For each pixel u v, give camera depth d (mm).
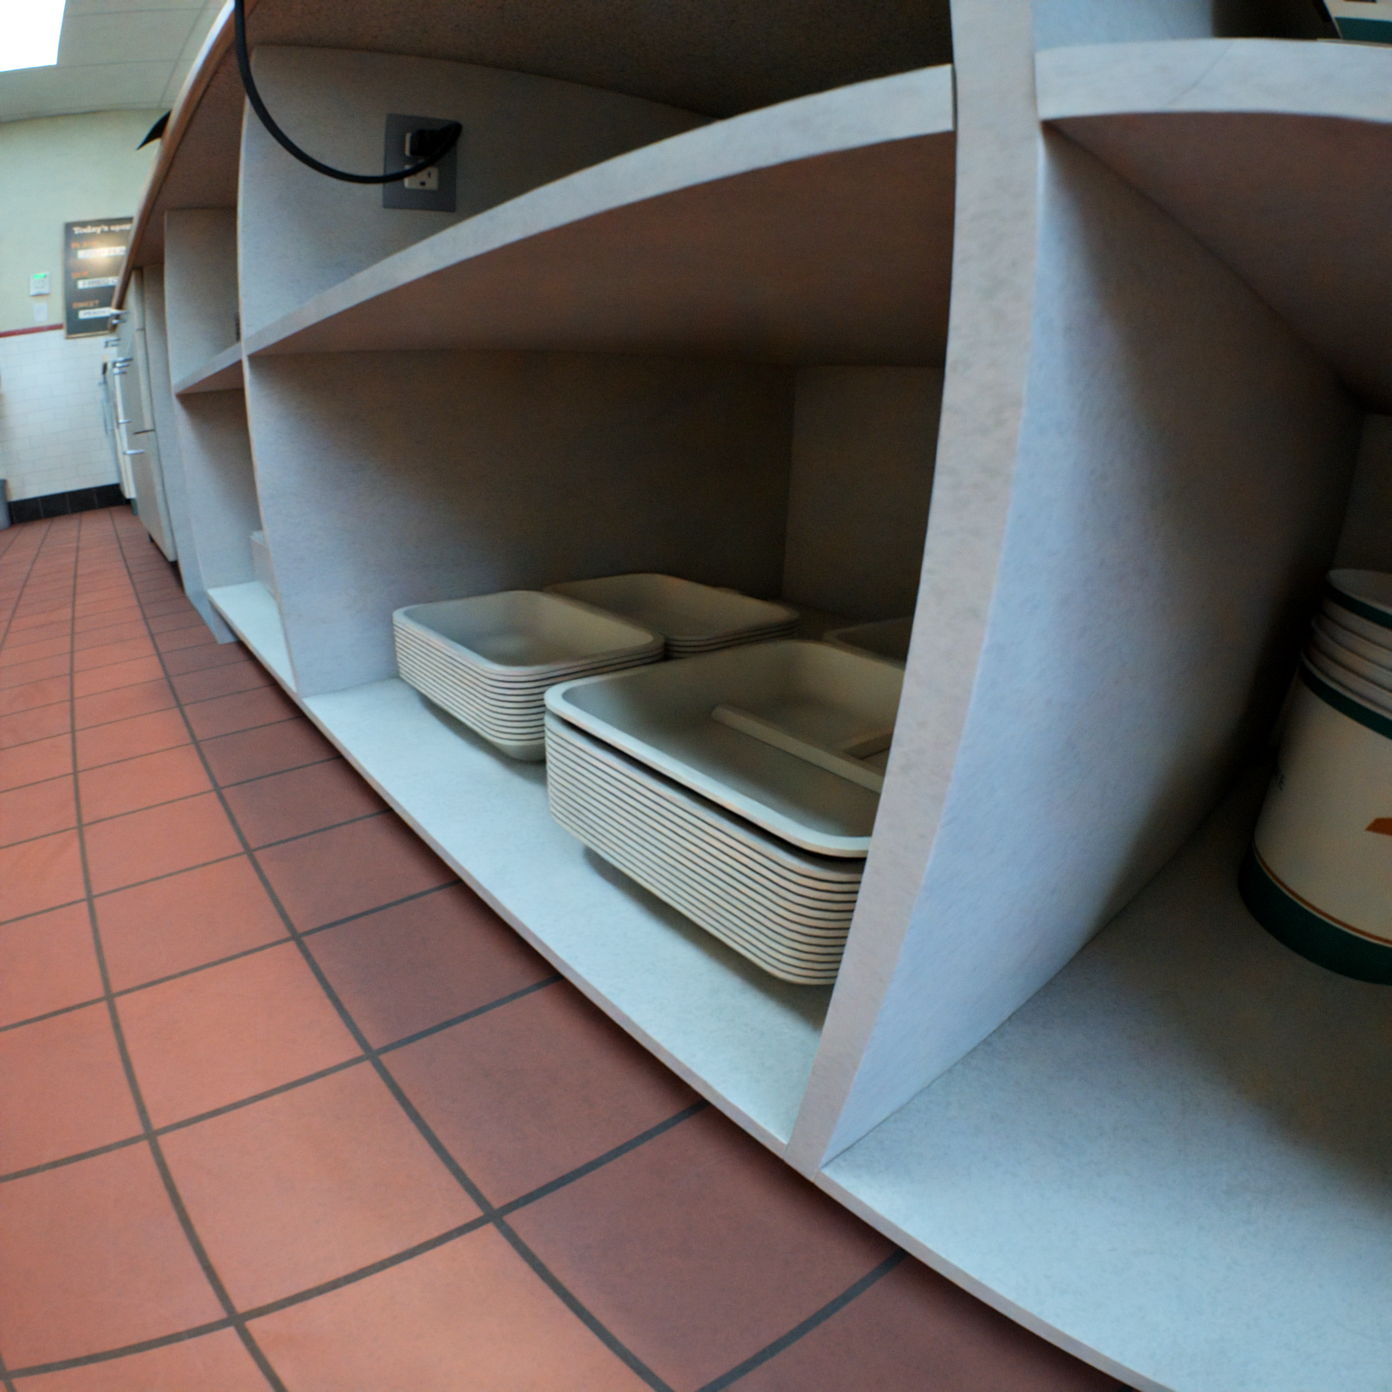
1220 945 382
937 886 189
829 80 554
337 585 697
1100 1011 342
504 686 531
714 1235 324
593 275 292
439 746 627
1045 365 123
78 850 623
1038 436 131
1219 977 357
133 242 957
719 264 266
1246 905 413
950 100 103
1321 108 59
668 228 206
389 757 605
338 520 670
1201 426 190
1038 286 113
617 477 841
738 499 967
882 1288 288
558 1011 485
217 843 654
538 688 536
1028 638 161
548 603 719
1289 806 372
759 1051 329
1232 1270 188
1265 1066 291
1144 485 174
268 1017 457
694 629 742
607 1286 293
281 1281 273
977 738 165
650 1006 357
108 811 694
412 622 633
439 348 640
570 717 398
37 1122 335
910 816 178
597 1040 461
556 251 240
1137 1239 214
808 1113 257
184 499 1437
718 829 329
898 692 497
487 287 314
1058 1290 198
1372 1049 285
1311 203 99
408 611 673
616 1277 299
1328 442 362
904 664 509
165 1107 371
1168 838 426
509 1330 264
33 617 1421
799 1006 358
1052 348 122
